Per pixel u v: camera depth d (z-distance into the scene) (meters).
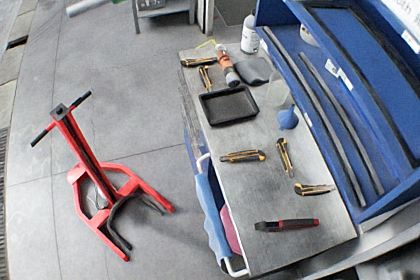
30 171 1.981
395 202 0.501
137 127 2.185
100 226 1.830
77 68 2.470
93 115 2.227
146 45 2.616
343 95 0.726
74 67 2.476
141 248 1.781
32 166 2.001
